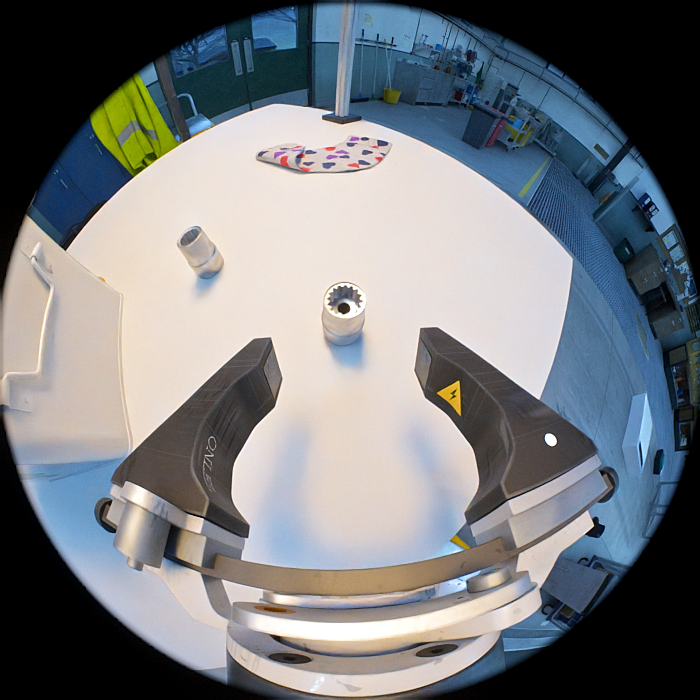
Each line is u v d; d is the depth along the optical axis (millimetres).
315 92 1674
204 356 159
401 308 181
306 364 164
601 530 591
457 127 2088
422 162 256
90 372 103
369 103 2099
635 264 1470
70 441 63
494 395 61
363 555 127
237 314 170
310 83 1520
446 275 195
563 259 234
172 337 161
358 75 1636
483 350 177
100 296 127
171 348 158
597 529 606
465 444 155
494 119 1298
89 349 106
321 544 128
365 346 170
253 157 238
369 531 134
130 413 138
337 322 132
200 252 147
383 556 128
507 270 207
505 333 184
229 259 184
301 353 166
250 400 82
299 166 214
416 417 159
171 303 169
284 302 175
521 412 54
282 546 125
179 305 169
